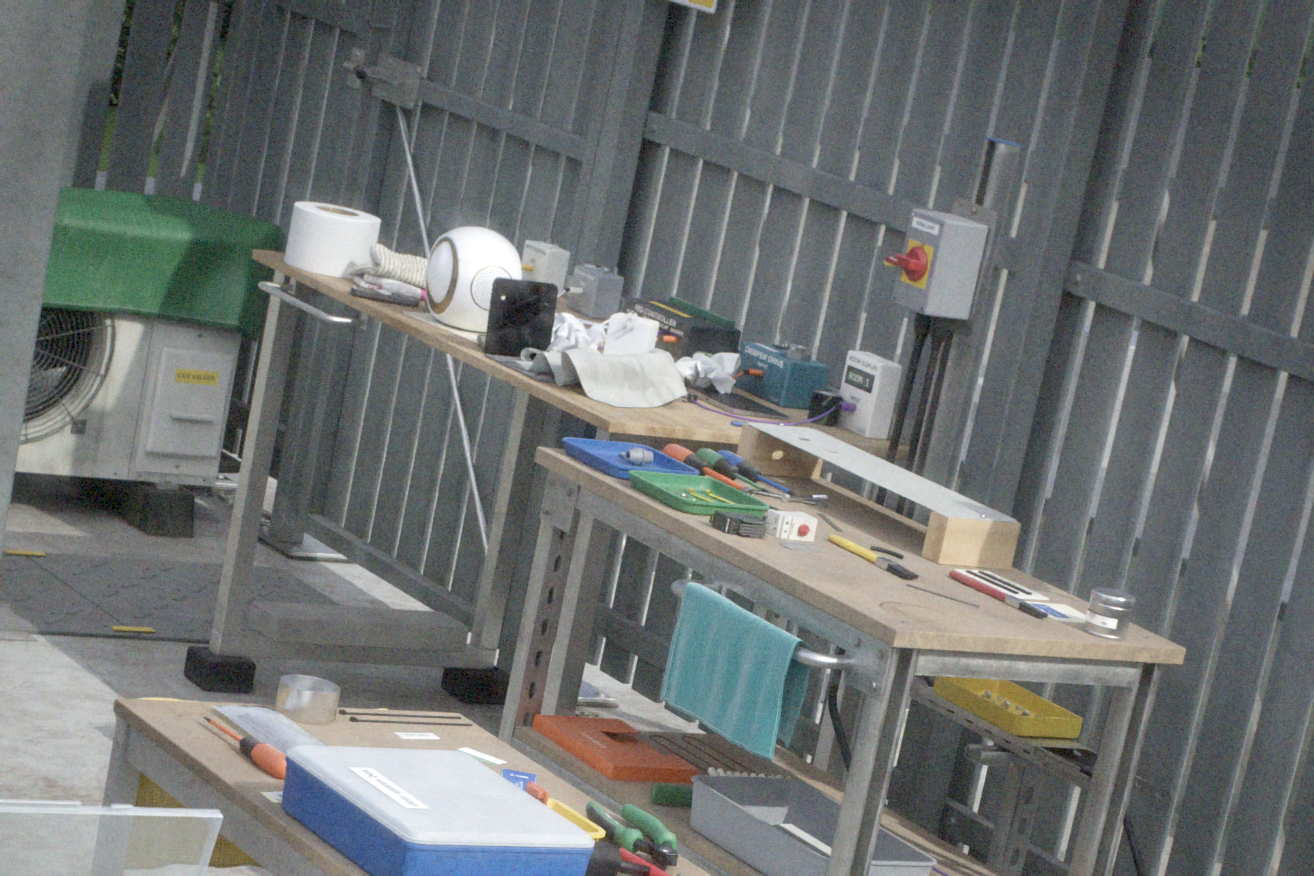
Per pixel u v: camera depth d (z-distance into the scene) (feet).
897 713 16.733
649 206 23.792
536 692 19.211
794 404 20.867
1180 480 19.599
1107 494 20.079
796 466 19.560
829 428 20.480
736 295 22.968
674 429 19.522
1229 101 19.323
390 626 23.530
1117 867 19.968
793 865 17.263
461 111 25.228
